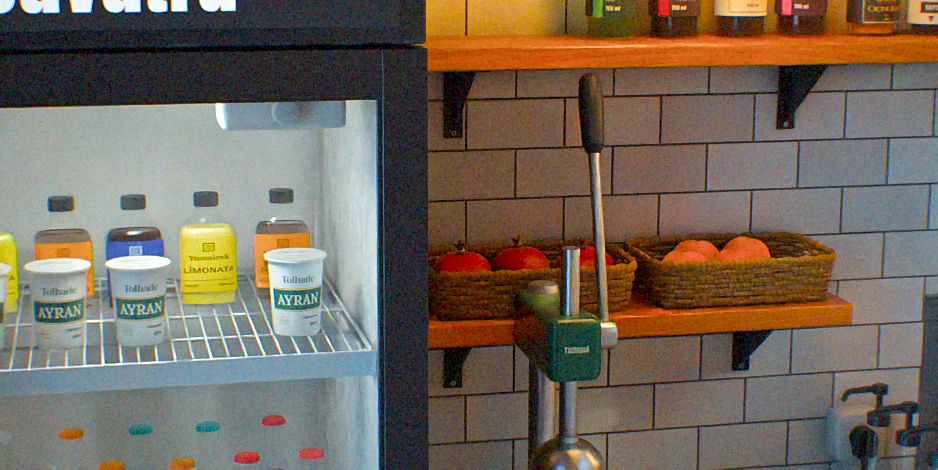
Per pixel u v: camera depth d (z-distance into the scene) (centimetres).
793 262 241.6
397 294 185.1
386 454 188.2
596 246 222.9
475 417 256.1
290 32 177.7
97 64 173.4
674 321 238.2
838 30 258.0
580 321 212.5
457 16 244.2
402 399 187.4
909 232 267.0
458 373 250.6
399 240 184.0
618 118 252.6
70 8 172.1
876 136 262.6
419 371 187.3
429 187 248.0
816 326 243.5
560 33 248.2
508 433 257.8
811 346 266.7
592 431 260.8
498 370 255.6
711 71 254.6
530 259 240.1
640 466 263.8
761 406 266.6
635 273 248.4
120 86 174.4
